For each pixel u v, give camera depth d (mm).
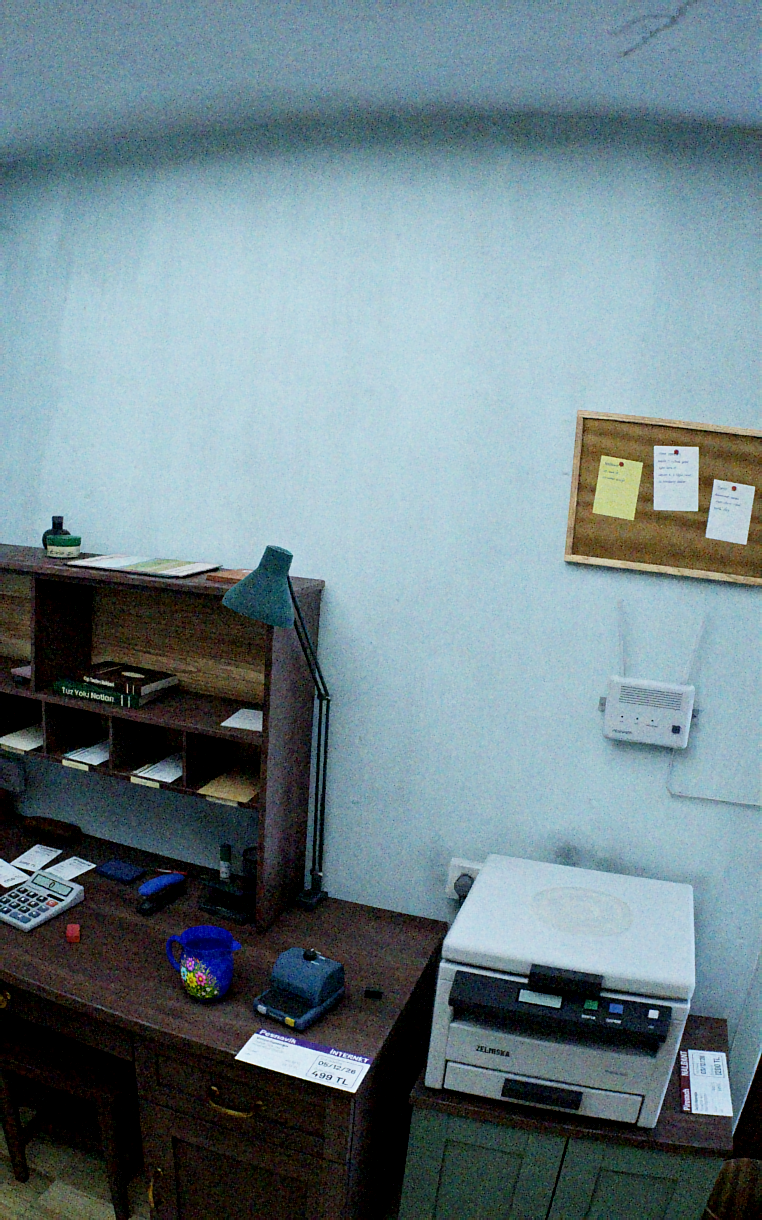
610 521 1670
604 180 1578
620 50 1252
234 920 1812
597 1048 1393
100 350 1958
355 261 1752
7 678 1945
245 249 1817
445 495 1772
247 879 1979
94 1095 1607
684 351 1590
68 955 1599
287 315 1812
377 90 1548
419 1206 1535
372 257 1740
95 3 1162
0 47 1294
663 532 1642
